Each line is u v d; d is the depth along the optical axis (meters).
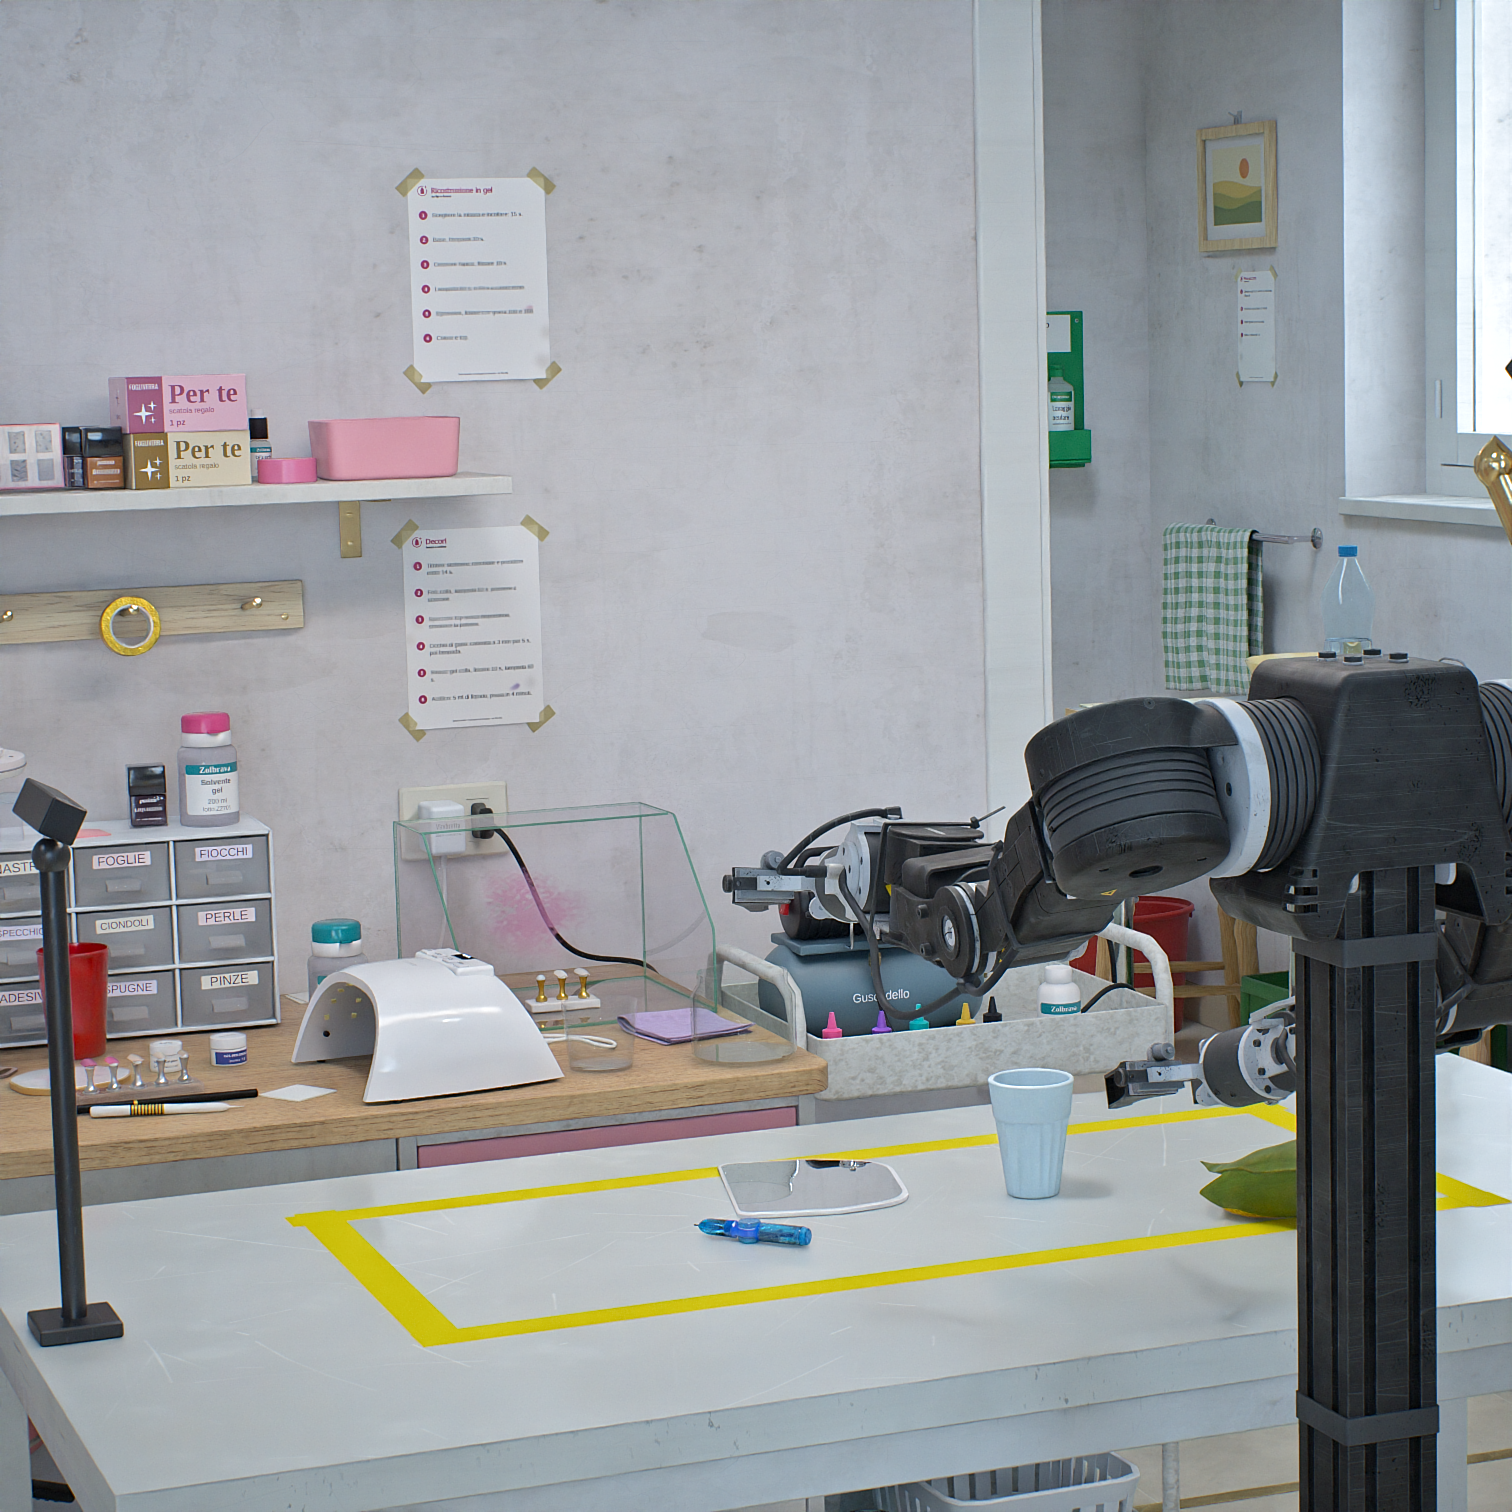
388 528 3.649
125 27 3.503
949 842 2.280
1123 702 1.955
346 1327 2.521
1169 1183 2.877
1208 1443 4.485
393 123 3.606
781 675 3.817
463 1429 2.279
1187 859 1.968
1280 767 1.971
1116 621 7.231
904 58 3.792
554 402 3.697
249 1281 2.652
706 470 3.763
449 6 3.614
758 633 3.803
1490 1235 2.689
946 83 3.812
